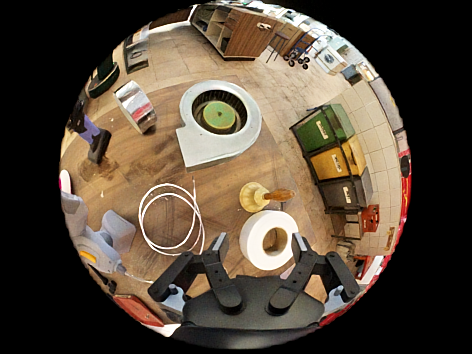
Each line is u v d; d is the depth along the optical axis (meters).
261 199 0.312
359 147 1.089
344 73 3.354
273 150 0.421
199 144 0.269
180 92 0.356
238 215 0.351
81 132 0.144
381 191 1.024
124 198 0.267
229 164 0.367
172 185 0.307
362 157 1.081
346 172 1.158
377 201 1.102
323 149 1.307
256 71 1.664
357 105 0.983
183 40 1.394
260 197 0.313
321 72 2.563
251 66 1.658
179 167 0.324
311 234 0.421
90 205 0.223
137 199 0.278
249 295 0.062
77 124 0.117
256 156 0.398
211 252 0.109
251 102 0.330
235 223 0.345
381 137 0.855
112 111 0.277
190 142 0.263
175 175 0.318
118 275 0.210
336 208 1.569
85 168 0.228
